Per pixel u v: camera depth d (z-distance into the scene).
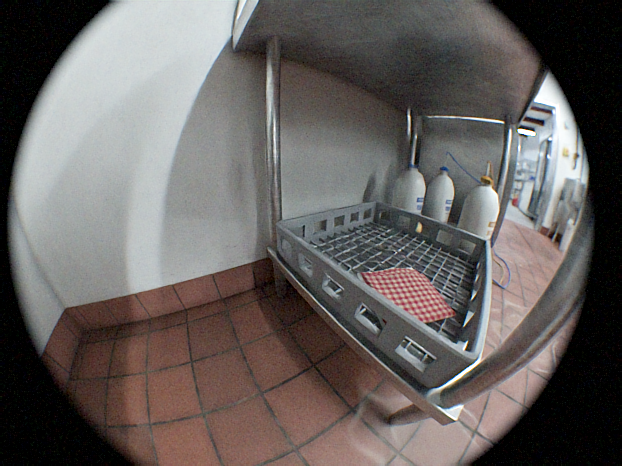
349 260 0.461
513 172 0.419
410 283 0.326
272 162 0.408
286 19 0.208
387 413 0.207
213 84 0.331
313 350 0.401
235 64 0.333
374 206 0.703
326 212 0.550
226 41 0.284
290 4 0.160
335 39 0.280
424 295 0.286
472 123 0.543
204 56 0.278
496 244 0.866
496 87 0.211
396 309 0.181
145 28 0.136
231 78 0.348
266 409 0.239
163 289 0.429
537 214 1.183
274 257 0.485
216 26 0.243
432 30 0.150
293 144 0.535
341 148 0.654
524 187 2.097
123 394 0.149
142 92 0.233
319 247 0.514
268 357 0.376
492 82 0.203
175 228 0.413
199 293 0.511
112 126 0.218
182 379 0.265
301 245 0.355
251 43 0.290
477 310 0.160
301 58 0.389
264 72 0.387
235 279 0.579
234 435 0.168
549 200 0.782
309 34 0.266
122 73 0.172
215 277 0.531
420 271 0.375
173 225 0.408
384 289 0.319
